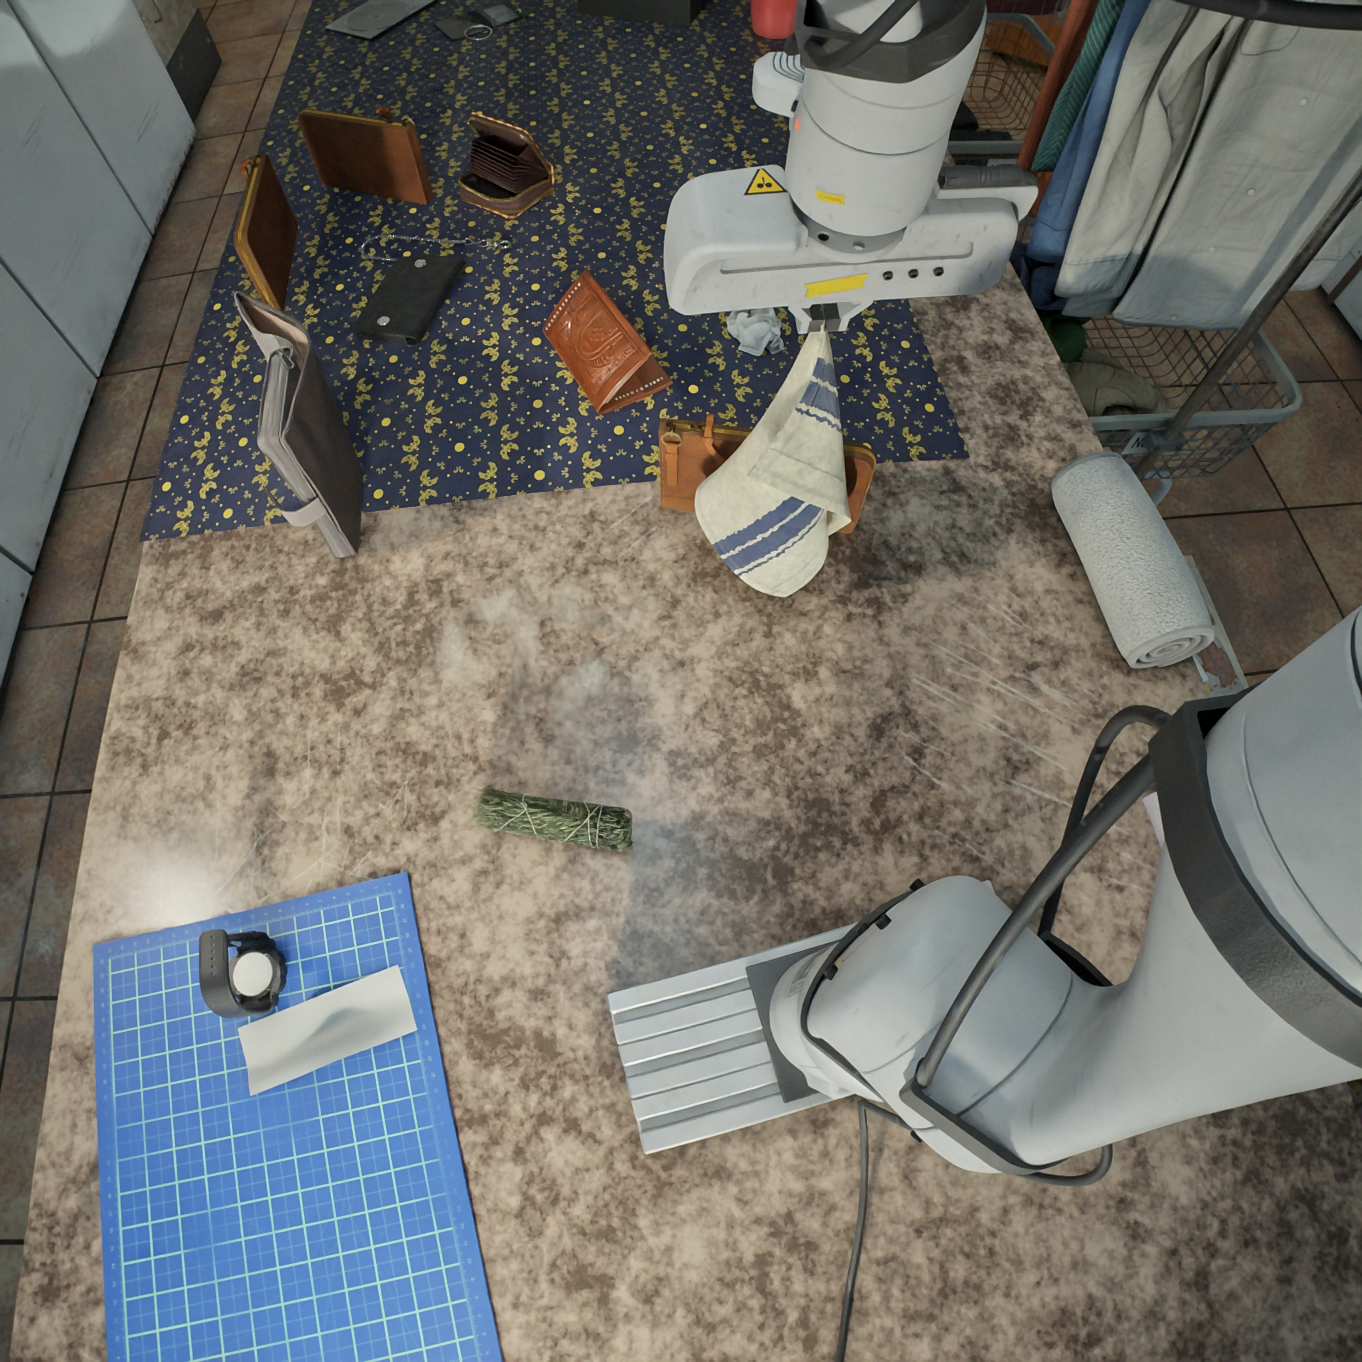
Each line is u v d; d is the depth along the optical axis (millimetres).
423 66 1282
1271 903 144
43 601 1861
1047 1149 237
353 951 632
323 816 688
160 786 703
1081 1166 542
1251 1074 163
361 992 616
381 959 629
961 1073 263
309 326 974
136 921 646
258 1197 546
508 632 766
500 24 1340
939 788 684
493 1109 578
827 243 396
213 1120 571
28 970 1456
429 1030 603
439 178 1113
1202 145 850
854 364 911
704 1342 502
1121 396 1291
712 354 922
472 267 1011
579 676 743
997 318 947
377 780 702
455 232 1049
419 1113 575
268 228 958
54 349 1969
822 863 659
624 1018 578
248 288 1017
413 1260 527
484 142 1048
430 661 754
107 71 2210
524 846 673
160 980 621
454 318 966
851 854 662
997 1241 523
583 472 847
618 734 717
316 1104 578
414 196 1075
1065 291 1048
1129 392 1294
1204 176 901
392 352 943
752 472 573
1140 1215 524
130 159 2338
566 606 777
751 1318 508
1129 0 773
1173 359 2125
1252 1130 544
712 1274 522
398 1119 573
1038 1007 267
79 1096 581
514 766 706
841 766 697
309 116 1010
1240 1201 523
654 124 1161
